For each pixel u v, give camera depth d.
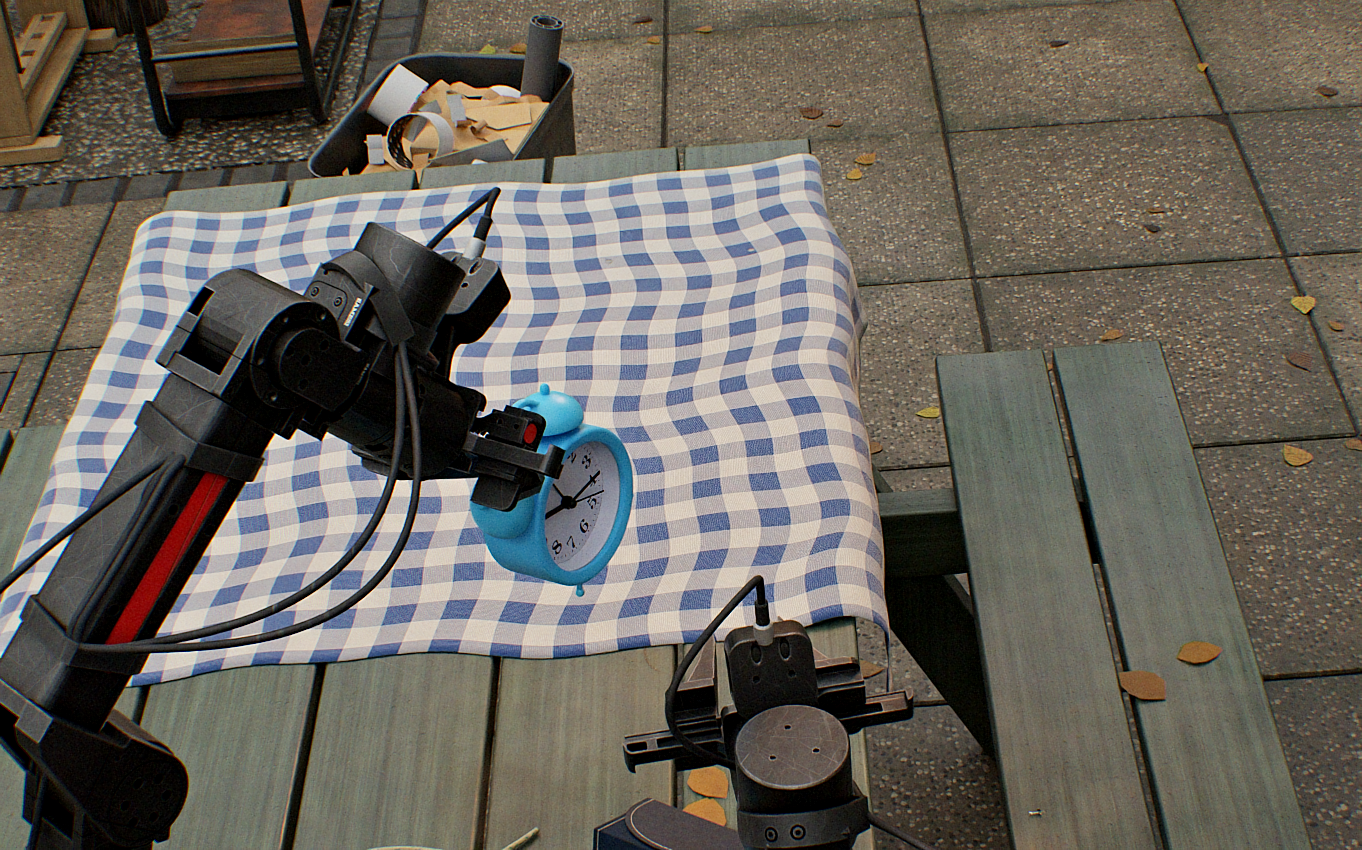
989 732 2.722
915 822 2.671
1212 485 3.149
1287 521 3.071
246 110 4.277
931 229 3.768
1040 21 4.380
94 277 3.871
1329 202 3.747
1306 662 2.839
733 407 2.073
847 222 3.808
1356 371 3.345
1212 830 2.012
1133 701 2.171
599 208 2.392
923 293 3.609
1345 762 2.690
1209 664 2.190
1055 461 2.475
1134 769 2.083
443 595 1.887
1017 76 4.196
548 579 1.454
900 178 3.916
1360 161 3.851
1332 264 3.590
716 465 2.004
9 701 1.156
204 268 2.359
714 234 2.329
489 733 1.762
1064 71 4.199
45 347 3.697
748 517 1.940
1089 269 3.637
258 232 2.412
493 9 4.625
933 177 3.910
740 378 2.107
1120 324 3.495
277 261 2.359
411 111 3.214
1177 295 3.549
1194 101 4.068
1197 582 2.291
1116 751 2.104
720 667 1.788
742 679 1.265
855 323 2.294
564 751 1.724
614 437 1.472
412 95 3.182
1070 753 2.107
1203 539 2.346
